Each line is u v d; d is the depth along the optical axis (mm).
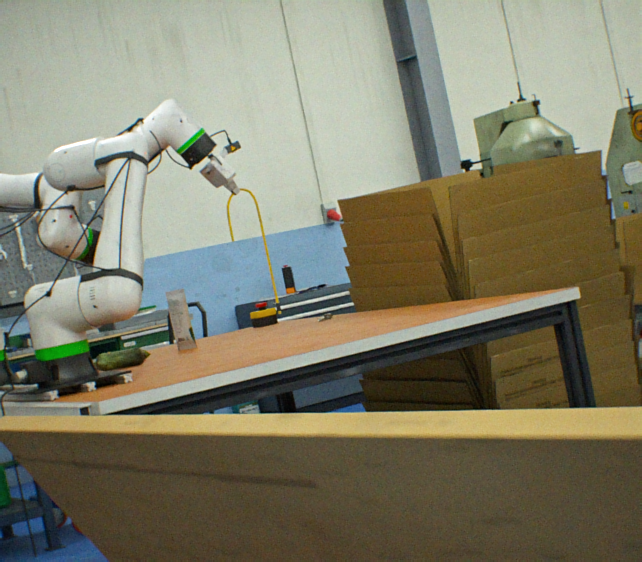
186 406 3346
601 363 4726
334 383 10552
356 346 3529
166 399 3305
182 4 10772
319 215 11196
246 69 10990
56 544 6994
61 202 4211
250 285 10862
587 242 4694
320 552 452
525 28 12323
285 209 11056
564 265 4647
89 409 3278
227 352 4108
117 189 3781
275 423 416
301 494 428
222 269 10760
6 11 10098
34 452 601
